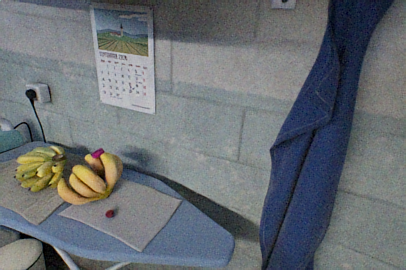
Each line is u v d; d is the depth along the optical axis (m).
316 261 0.862
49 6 0.927
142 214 0.760
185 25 0.751
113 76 0.919
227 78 0.757
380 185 0.693
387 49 0.586
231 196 0.911
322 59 0.536
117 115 0.990
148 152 0.993
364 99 0.636
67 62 0.996
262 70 0.708
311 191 0.620
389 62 0.592
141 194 0.843
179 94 0.843
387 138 0.647
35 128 1.230
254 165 0.827
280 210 0.712
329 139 0.564
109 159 0.759
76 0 0.871
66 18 0.918
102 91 0.966
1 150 1.054
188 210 0.790
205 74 0.781
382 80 0.609
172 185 1.005
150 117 0.925
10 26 1.041
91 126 1.069
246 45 0.702
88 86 0.996
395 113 0.622
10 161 0.975
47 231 0.686
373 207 0.723
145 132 0.962
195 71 0.791
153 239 0.681
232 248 0.675
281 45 0.667
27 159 0.878
